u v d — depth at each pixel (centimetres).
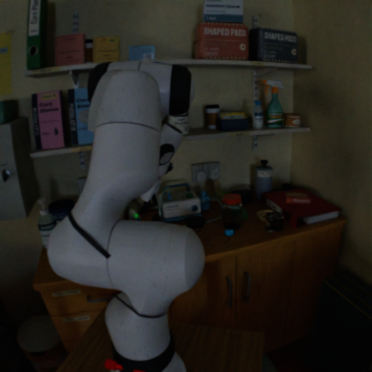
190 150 141.0
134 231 39.1
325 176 140.9
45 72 86.3
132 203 107.7
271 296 121.6
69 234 37.8
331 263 133.1
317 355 126.2
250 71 143.2
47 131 95.8
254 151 155.7
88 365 52.0
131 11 112.7
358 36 107.4
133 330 40.0
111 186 39.2
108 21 109.9
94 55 95.6
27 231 116.2
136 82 42.9
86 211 38.1
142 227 39.9
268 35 121.2
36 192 111.7
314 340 128.4
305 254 123.3
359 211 121.6
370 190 114.6
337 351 111.9
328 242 127.7
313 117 143.7
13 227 112.7
